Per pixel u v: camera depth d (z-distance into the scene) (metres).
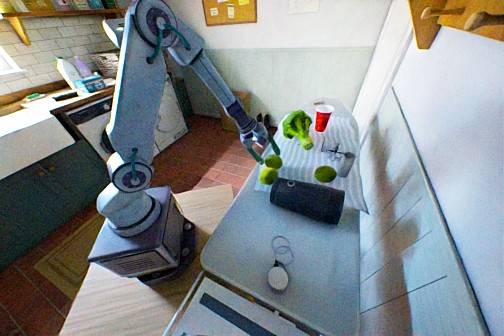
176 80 2.784
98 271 0.578
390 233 0.526
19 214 1.308
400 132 0.642
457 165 0.352
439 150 0.417
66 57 1.729
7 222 1.264
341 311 0.346
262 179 0.575
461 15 0.436
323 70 1.962
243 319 0.359
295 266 0.413
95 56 1.770
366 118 1.936
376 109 1.025
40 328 1.063
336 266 0.407
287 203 0.482
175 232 0.524
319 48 1.847
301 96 2.244
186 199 0.781
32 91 1.581
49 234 1.546
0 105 1.446
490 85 0.325
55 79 1.698
